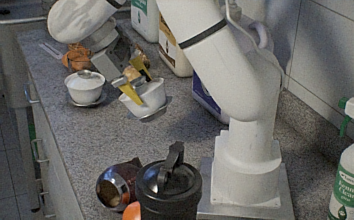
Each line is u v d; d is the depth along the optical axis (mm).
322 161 1074
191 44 710
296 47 1160
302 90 1168
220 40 700
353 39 981
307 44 1120
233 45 706
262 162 897
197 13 690
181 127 1178
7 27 1758
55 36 854
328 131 1065
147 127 1174
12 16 2793
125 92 948
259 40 1113
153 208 660
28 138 2032
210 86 738
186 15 694
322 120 1088
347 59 1007
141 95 963
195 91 1278
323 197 969
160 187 651
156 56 1535
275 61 822
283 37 1202
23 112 1969
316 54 1096
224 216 895
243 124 859
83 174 1010
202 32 696
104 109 1242
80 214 1123
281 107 1219
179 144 708
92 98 1226
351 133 1034
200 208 906
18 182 2401
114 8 813
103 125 1176
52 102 1265
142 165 1042
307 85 1146
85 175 1007
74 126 1168
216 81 726
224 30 699
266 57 789
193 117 1220
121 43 936
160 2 707
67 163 1041
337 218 871
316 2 1066
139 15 1645
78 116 1208
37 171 2195
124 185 868
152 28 1594
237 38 1092
